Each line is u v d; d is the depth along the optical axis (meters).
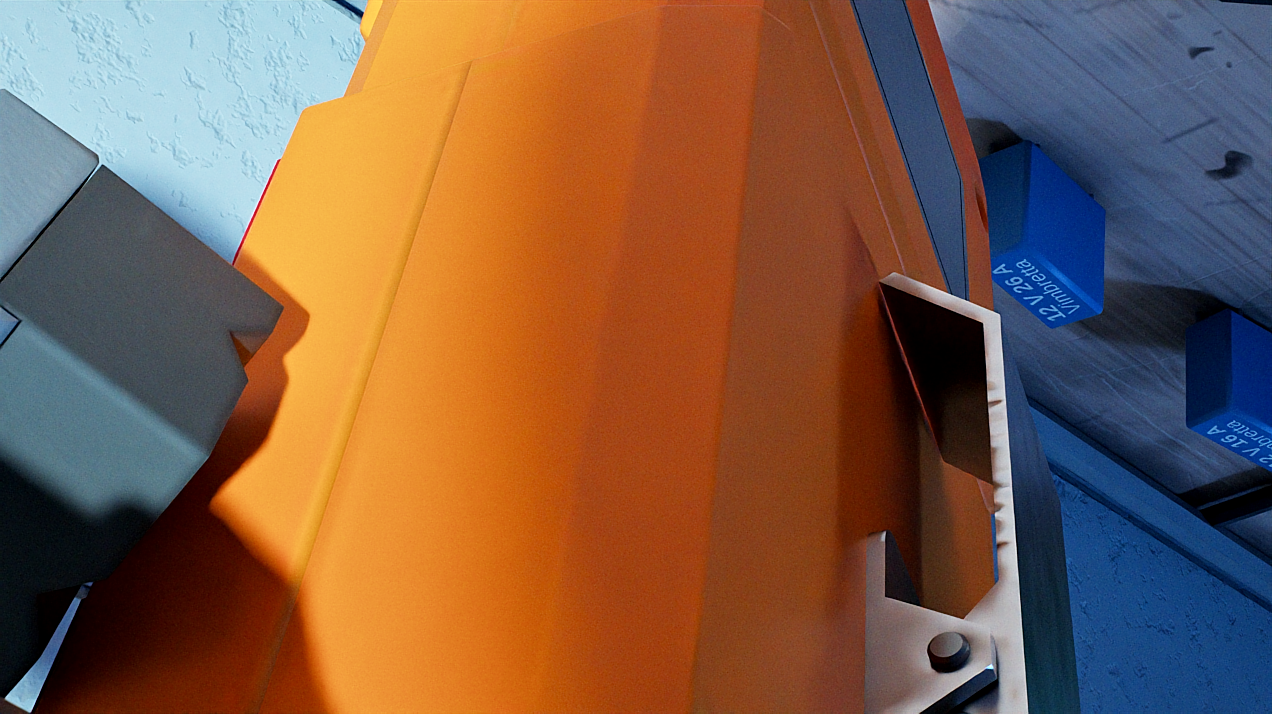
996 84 0.380
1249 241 0.411
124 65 0.345
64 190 0.076
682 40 0.101
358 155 0.102
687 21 0.102
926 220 0.148
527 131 0.097
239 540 0.079
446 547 0.073
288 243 0.097
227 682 0.072
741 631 0.076
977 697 0.092
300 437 0.083
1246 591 0.544
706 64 0.100
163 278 0.076
